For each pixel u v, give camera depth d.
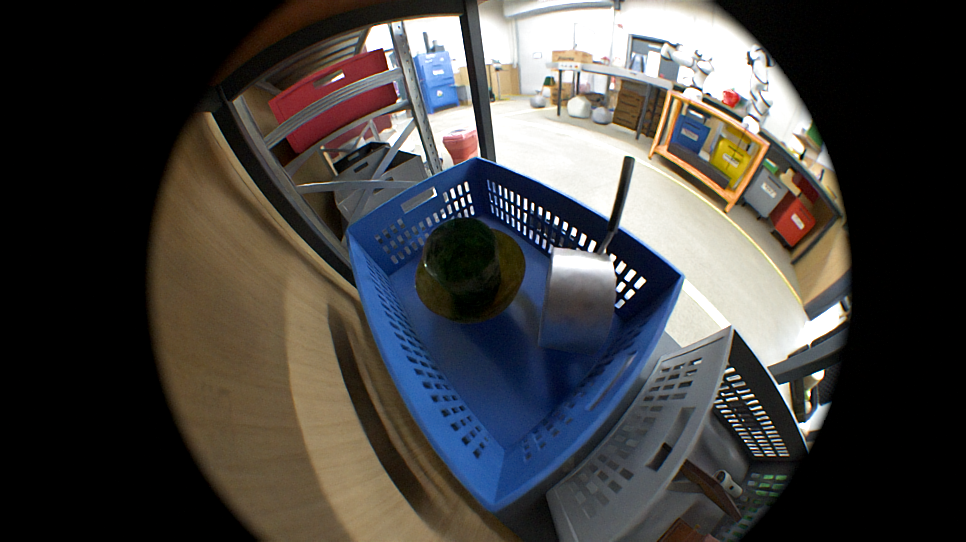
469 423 0.261
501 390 0.343
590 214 0.307
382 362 0.478
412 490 0.189
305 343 0.229
